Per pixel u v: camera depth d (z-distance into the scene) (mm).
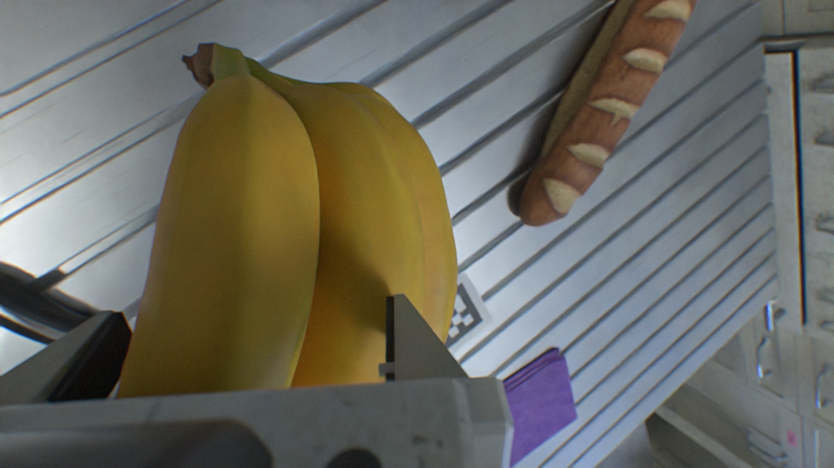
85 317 315
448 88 392
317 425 50
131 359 88
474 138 418
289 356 96
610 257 552
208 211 84
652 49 411
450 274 154
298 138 100
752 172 629
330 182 112
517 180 454
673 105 531
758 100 587
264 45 320
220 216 84
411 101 381
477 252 472
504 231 482
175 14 303
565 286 532
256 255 86
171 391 84
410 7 357
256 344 87
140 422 51
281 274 90
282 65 329
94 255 324
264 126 92
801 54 781
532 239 487
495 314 496
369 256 110
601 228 529
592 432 649
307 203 97
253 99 95
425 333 96
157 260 87
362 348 112
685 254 618
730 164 602
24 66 269
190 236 84
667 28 414
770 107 867
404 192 116
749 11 529
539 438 586
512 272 501
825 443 1421
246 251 84
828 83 759
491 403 76
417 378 84
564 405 588
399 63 379
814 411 1374
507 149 438
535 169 438
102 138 296
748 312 744
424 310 153
